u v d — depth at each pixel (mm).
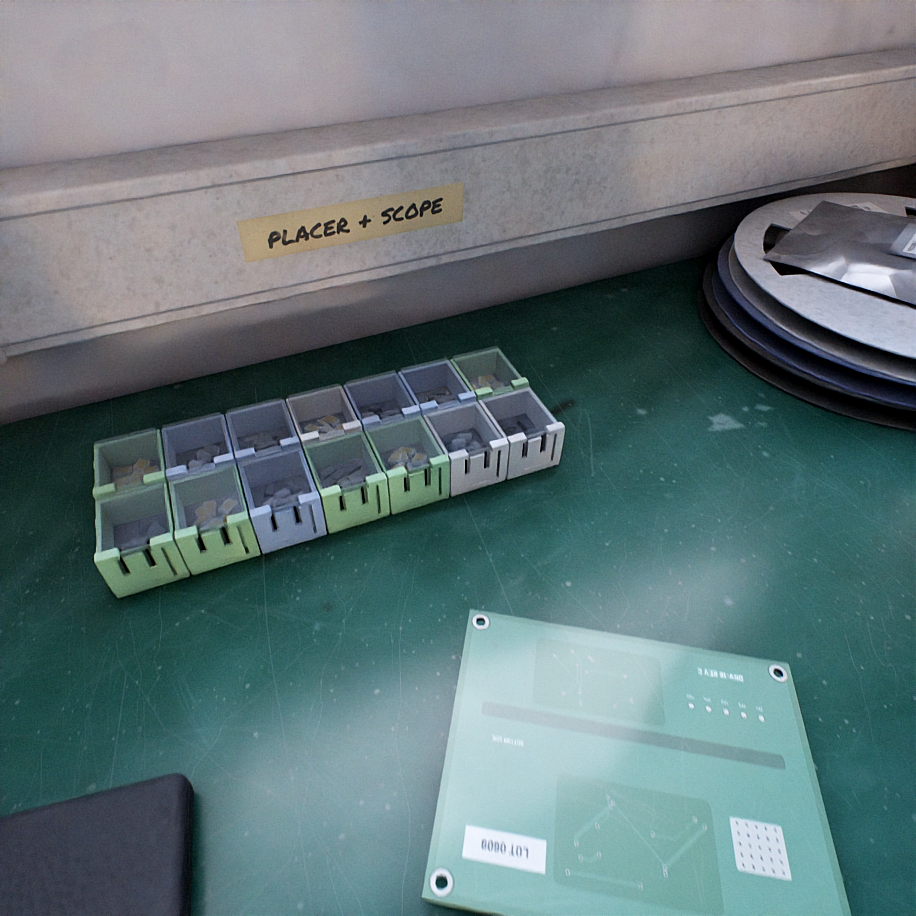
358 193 272
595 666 195
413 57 276
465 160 282
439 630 216
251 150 255
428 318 369
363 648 211
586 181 316
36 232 231
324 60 263
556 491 262
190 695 199
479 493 261
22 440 280
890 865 169
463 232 305
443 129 275
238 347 330
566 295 371
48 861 157
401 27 267
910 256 308
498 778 169
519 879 153
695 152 333
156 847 159
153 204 241
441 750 188
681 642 214
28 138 239
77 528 246
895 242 319
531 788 168
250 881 165
